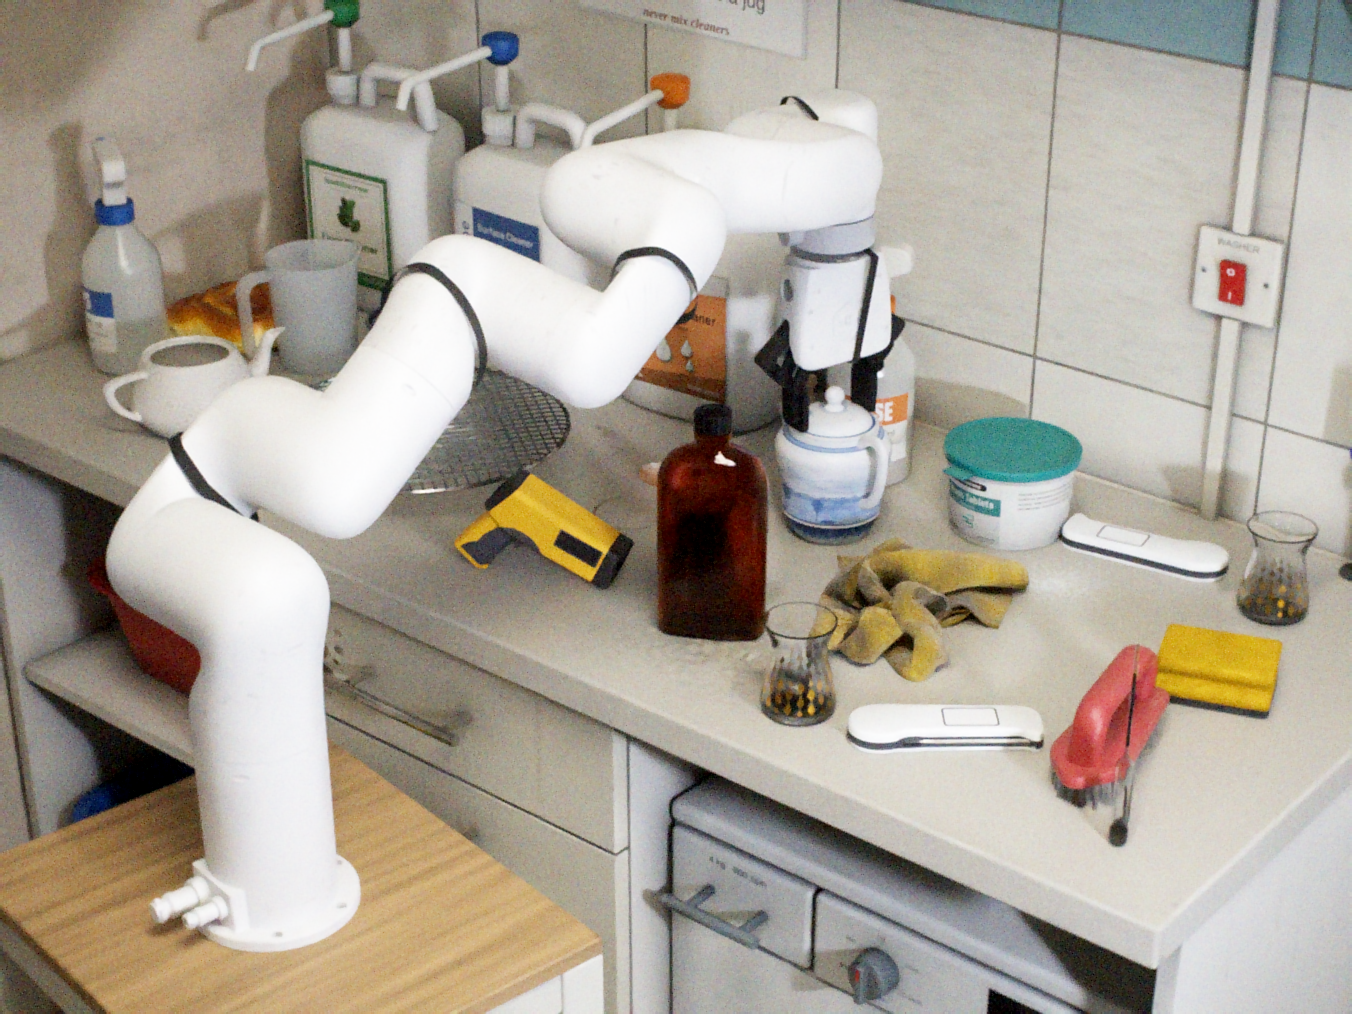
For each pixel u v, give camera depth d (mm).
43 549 2689
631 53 2526
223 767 1661
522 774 2133
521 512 2111
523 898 1772
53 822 2826
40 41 2519
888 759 1876
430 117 2622
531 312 1709
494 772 2159
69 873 1801
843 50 2343
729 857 2088
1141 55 2130
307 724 1666
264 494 1664
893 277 2406
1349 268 2072
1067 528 2194
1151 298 2216
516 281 1725
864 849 2049
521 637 2051
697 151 1841
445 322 1671
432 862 1813
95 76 2588
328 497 1631
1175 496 2279
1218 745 1895
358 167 2638
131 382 2415
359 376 1656
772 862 2059
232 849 1693
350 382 1656
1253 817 1803
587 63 2573
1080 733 1797
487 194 2517
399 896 1774
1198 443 2240
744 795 2124
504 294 1721
